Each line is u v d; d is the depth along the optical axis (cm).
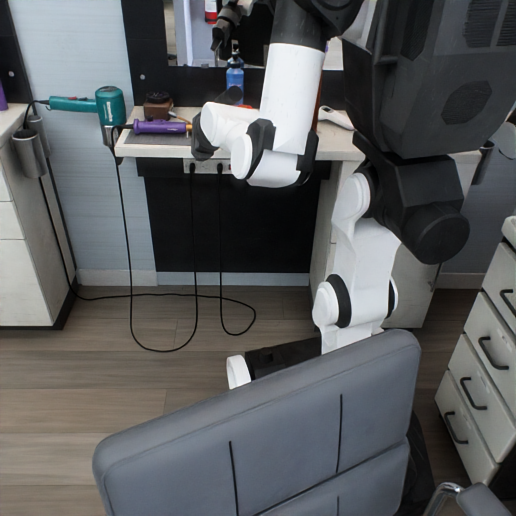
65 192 193.8
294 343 173.6
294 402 59.4
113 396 176.4
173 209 196.6
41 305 183.4
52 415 169.5
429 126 80.1
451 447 164.6
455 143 85.2
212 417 56.3
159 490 54.7
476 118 81.7
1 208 156.6
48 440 162.1
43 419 168.2
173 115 146.3
